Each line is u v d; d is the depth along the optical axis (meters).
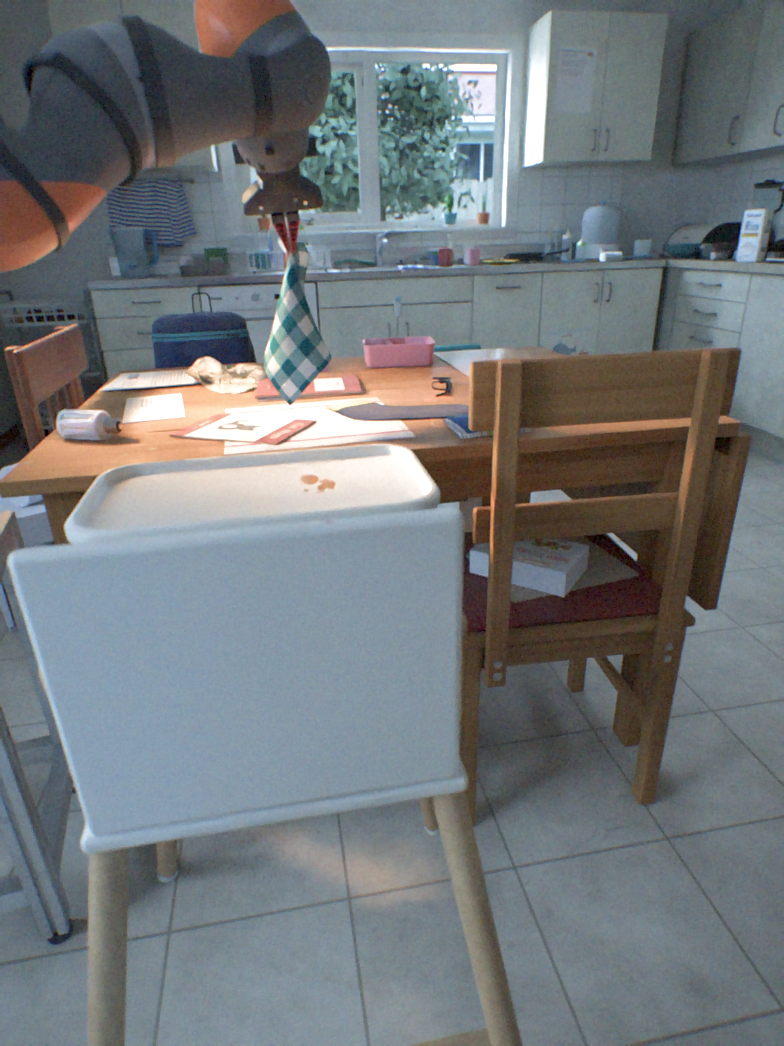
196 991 1.002
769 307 3.026
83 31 0.647
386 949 1.053
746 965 1.015
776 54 3.160
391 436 1.092
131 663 0.507
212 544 0.481
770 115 3.233
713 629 1.866
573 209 4.034
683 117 3.883
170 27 3.066
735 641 1.809
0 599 1.899
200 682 0.525
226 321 1.875
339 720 0.567
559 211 4.023
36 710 1.621
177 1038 0.943
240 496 0.829
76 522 0.740
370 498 0.810
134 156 0.686
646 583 1.204
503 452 0.919
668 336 3.817
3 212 0.606
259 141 0.844
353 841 1.243
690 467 0.969
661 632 1.090
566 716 1.548
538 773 1.387
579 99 3.503
